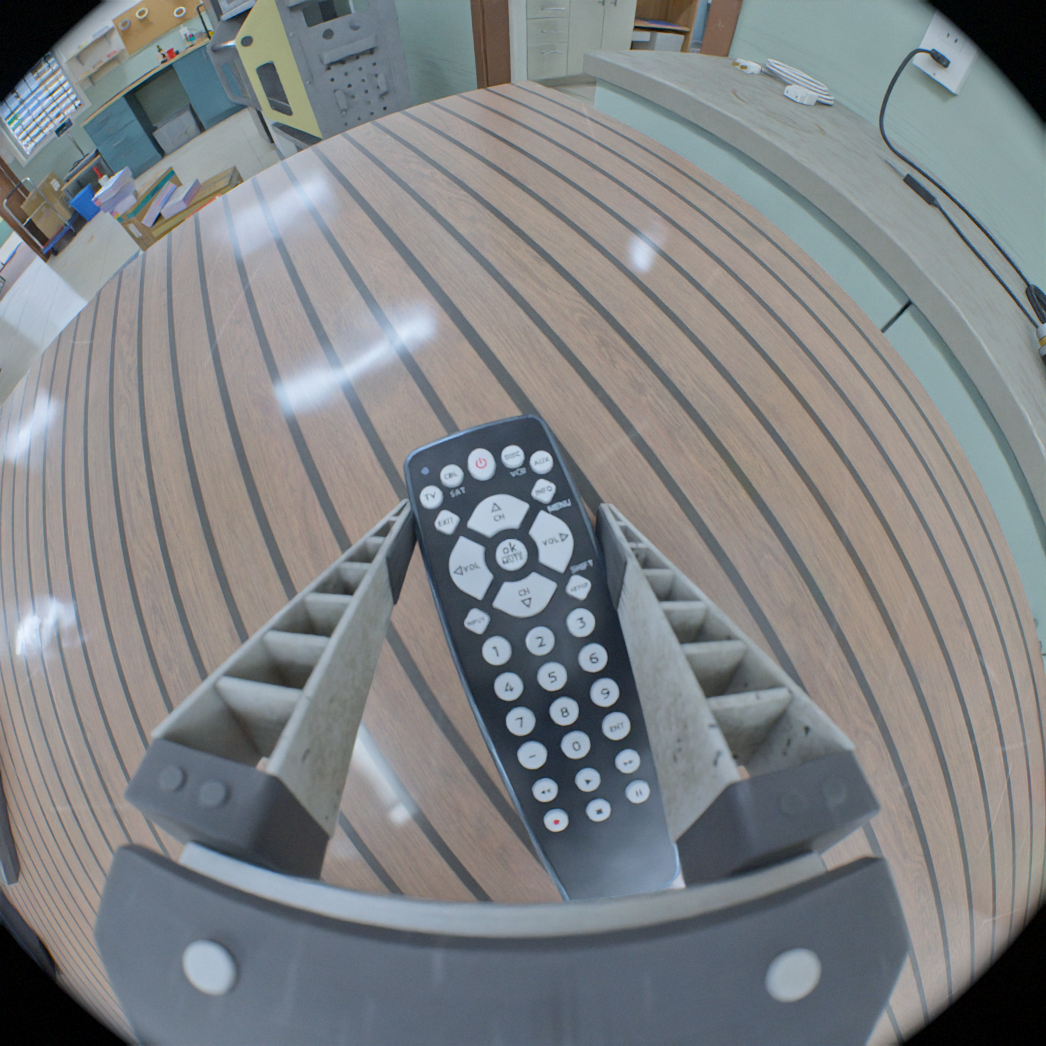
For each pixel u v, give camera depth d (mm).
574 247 189
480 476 130
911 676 126
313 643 71
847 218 209
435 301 180
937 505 147
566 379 166
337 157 231
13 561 150
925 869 93
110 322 199
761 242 194
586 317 175
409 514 128
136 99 1364
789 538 146
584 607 120
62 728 123
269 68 787
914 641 130
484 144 225
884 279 225
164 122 1757
